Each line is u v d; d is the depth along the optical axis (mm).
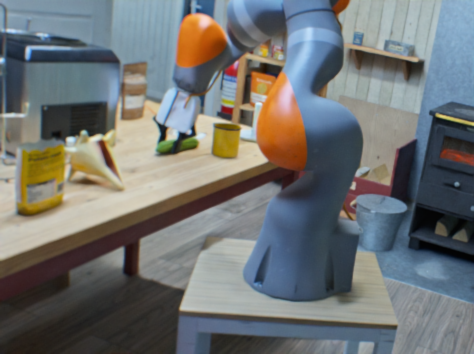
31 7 3508
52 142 1059
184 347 1124
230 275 1273
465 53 3458
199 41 1431
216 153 1602
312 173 1249
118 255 2400
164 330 1954
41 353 1697
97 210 1088
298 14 1250
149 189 1254
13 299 1930
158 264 2399
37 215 1012
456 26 3437
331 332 1188
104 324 1911
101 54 1383
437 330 2342
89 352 1753
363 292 1325
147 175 1339
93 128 1413
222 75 3820
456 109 3127
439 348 2209
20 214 1001
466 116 2929
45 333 1793
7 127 1254
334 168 1206
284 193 1252
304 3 1247
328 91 3781
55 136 1325
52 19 3688
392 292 2595
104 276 2212
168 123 1502
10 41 1234
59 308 1941
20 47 1209
